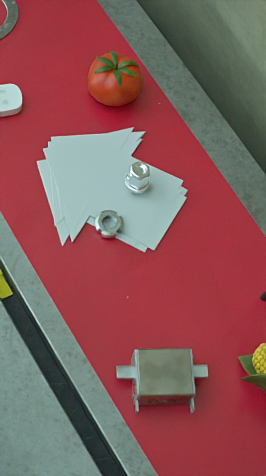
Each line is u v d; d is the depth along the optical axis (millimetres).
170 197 943
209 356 875
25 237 908
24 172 940
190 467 825
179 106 1000
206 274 913
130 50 1025
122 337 873
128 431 834
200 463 828
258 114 1099
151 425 839
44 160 947
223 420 848
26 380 844
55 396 841
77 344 866
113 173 947
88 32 1030
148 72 1015
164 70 1019
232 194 957
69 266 900
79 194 931
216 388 862
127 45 1028
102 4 1052
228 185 962
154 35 1040
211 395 858
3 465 807
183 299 898
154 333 879
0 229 909
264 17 997
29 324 886
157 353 839
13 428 823
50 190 932
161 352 839
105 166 949
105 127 976
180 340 879
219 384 864
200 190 955
